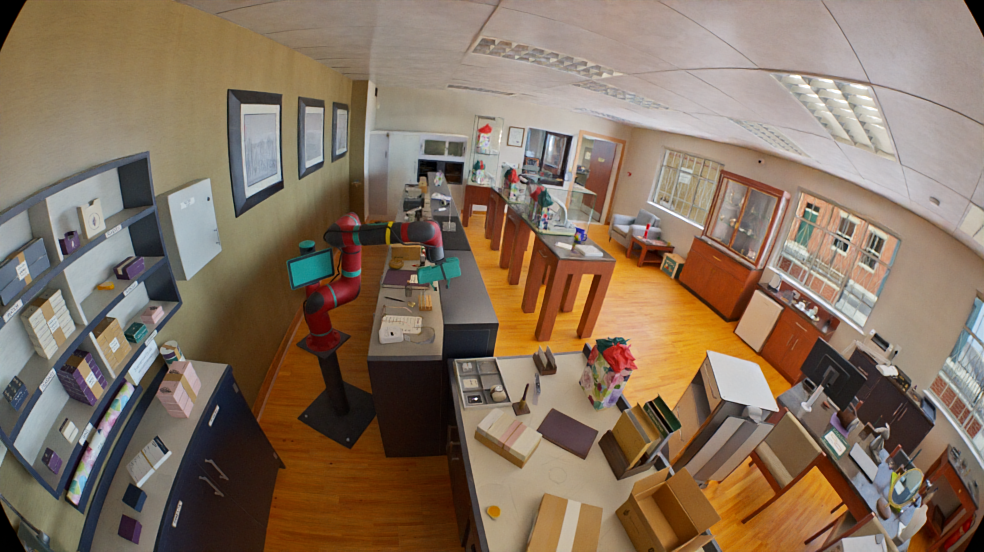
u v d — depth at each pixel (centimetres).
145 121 62.0
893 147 66.2
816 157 195.6
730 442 124.2
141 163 56.7
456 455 122.3
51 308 22.7
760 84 112.6
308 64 221.6
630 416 91.8
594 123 611.7
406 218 307.0
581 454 96.4
